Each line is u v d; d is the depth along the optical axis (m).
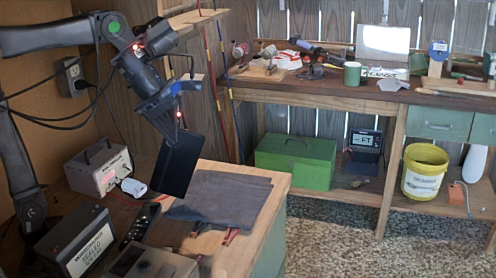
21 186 0.578
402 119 1.499
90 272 0.617
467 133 1.390
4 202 0.740
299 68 1.796
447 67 1.695
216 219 0.736
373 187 1.903
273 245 0.842
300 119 2.321
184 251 0.670
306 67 1.807
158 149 0.982
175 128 0.701
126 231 0.724
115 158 0.853
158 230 0.726
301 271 1.678
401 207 1.730
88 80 0.968
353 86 1.525
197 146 0.741
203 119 1.756
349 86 1.532
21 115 0.524
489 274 1.496
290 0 2.003
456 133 1.409
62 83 0.866
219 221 0.727
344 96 1.522
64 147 0.924
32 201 0.597
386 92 1.460
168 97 0.658
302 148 1.942
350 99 1.554
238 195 0.814
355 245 1.807
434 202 1.736
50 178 0.882
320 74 1.626
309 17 2.009
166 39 0.673
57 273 0.558
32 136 0.813
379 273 1.616
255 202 0.793
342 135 2.263
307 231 1.935
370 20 1.890
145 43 0.648
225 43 1.893
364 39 1.950
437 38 1.792
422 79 1.543
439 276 1.543
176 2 1.389
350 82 1.520
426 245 1.743
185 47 1.507
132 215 0.772
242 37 2.114
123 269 0.557
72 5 0.873
